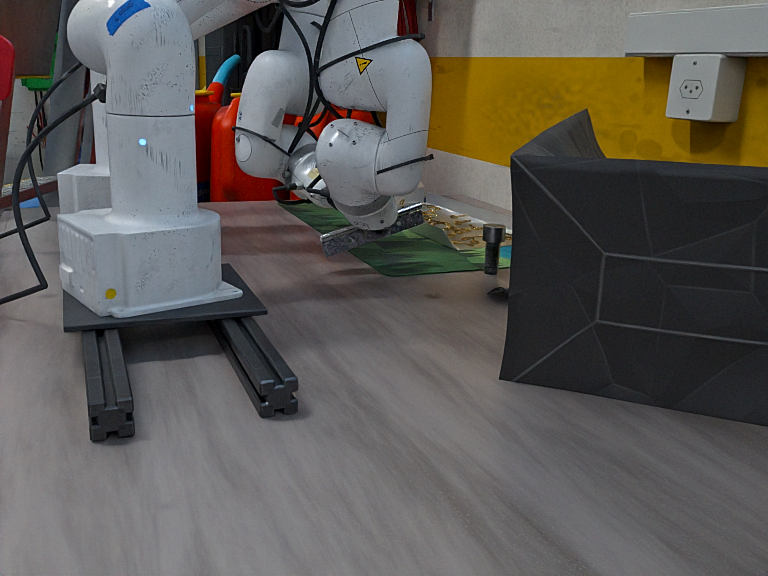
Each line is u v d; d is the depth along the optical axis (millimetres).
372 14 798
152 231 669
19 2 1305
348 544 423
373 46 797
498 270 1024
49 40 1452
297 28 999
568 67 1297
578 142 739
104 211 746
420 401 609
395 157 816
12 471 484
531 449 538
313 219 1305
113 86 666
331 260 1042
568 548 427
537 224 598
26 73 1399
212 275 728
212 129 1647
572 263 606
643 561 419
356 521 445
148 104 666
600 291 607
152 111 668
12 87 1169
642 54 1081
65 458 502
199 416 568
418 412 589
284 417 572
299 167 1023
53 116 1535
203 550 413
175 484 476
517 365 649
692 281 579
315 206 1427
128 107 666
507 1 1456
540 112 1382
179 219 704
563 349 635
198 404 588
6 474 480
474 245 1151
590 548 428
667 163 554
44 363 655
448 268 1016
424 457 521
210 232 715
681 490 493
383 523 444
